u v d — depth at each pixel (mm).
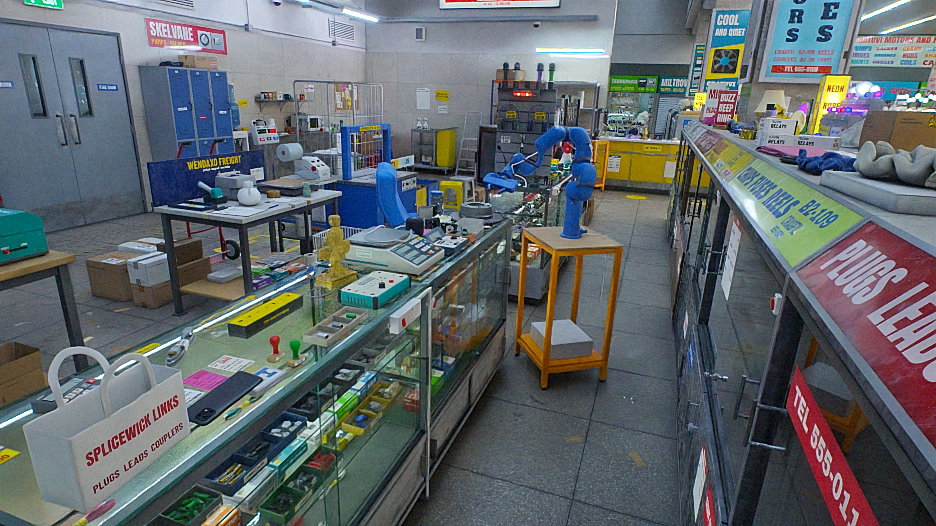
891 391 627
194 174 3749
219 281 3849
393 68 10905
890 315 739
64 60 5536
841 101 3511
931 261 765
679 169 5937
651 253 5717
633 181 9445
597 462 2385
